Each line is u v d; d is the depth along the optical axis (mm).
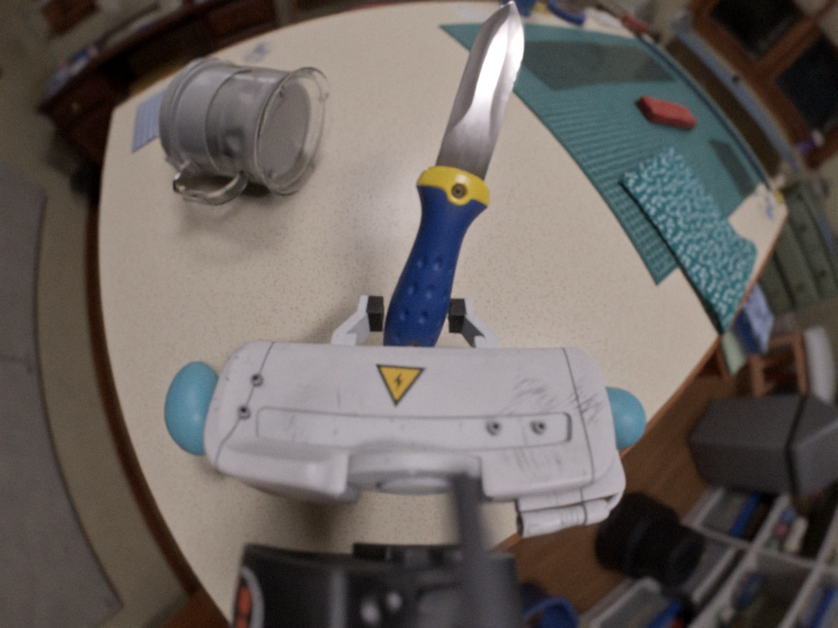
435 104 341
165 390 218
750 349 615
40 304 632
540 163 335
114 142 278
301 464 94
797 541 451
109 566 457
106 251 240
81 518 470
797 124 738
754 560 565
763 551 531
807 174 795
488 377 137
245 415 111
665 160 371
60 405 607
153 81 843
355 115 322
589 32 499
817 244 746
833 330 868
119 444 837
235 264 258
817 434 503
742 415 963
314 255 270
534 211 313
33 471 361
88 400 769
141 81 841
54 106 511
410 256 168
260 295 254
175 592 642
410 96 341
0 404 324
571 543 1008
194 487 200
